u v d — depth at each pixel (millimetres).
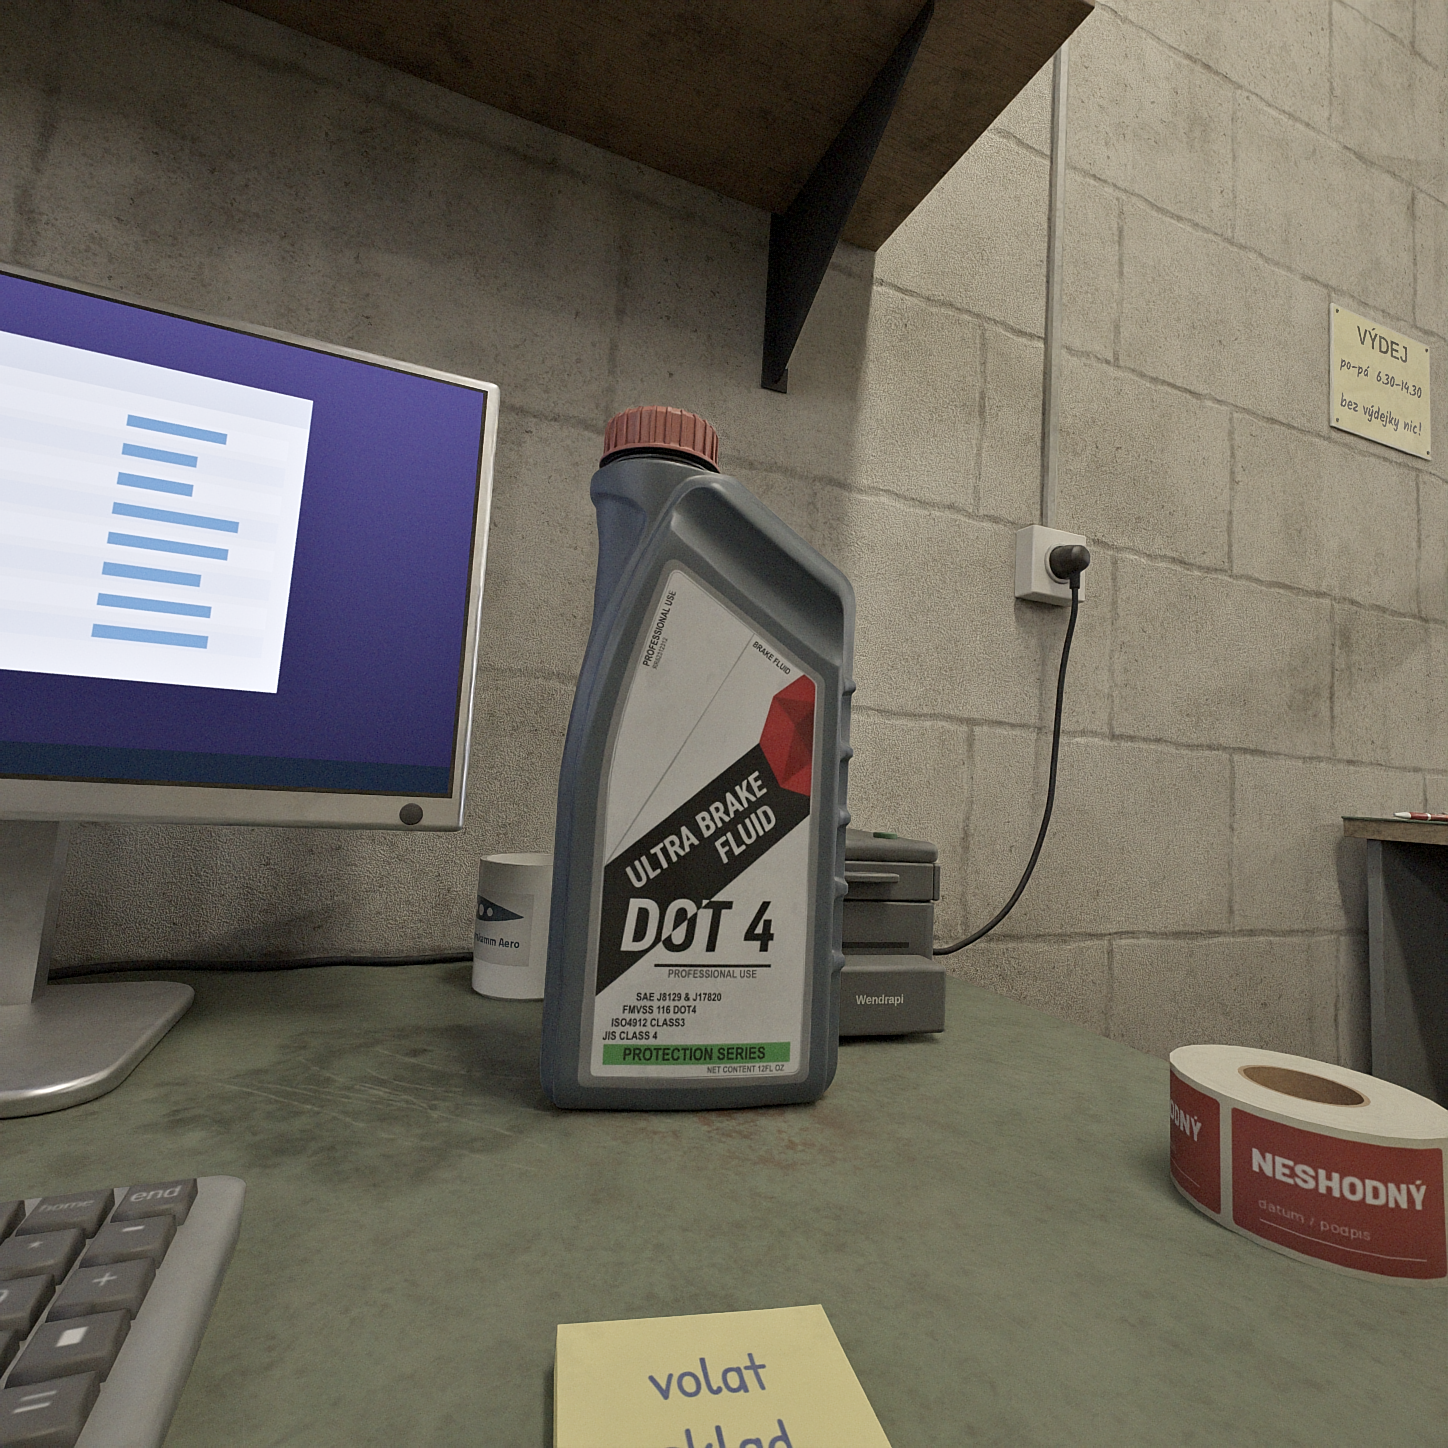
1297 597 1123
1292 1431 204
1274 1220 287
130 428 416
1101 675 965
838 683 393
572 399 725
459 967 609
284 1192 283
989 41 623
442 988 549
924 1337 228
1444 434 1296
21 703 383
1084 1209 305
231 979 542
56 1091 334
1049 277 972
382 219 670
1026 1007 596
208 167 622
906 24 613
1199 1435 200
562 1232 268
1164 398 1040
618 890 363
